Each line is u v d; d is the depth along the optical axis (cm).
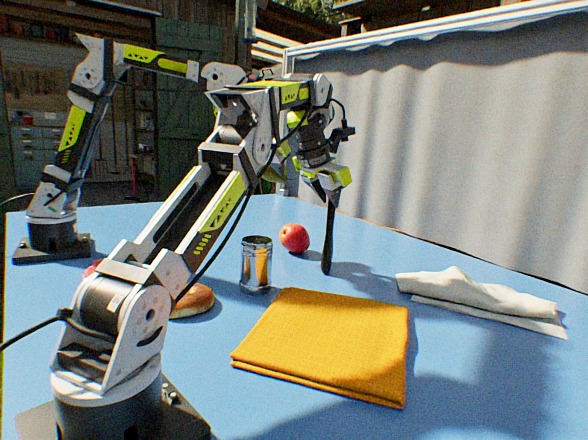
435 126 106.2
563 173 82.8
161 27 338.0
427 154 109.1
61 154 77.0
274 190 666.0
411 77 111.3
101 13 443.6
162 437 36.2
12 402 41.2
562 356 56.9
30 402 41.4
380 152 123.2
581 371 53.5
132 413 33.5
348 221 128.5
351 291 74.4
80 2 306.0
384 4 182.5
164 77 349.2
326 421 41.5
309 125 70.8
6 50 519.8
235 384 46.3
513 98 89.5
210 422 40.3
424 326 63.0
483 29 93.7
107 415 32.2
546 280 110.9
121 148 636.6
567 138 81.4
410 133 114.4
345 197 139.4
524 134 88.0
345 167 70.3
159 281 36.1
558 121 82.3
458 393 47.3
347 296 69.1
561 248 85.0
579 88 78.9
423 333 60.8
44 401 41.7
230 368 49.2
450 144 103.9
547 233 86.5
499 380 50.4
